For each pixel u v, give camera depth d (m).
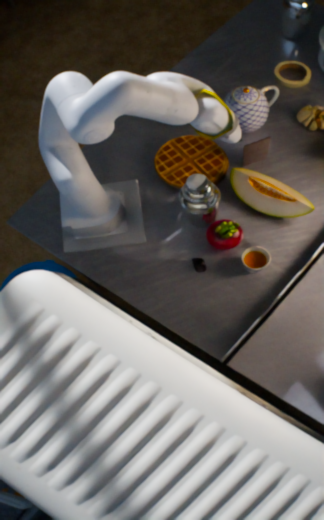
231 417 0.784
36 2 2.725
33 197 1.280
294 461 0.749
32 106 2.457
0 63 2.588
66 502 0.766
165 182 1.249
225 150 1.258
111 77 0.734
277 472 0.743
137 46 2.507
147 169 1.266
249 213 1.198
